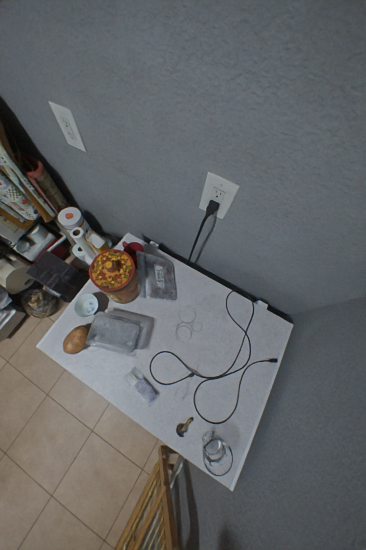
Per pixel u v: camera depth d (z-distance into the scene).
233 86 0.299
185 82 0.330
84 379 0.631
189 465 0.925
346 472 0.333
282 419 0.550
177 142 0.439
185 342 0.684
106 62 0.370
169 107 0.382
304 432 0.461
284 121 0.302
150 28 0.291
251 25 0.235
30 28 0.387
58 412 1.148
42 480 1.023
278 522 0.391
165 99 0.373
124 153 0.562
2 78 0.562
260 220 0.498
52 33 0.374
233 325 0.710
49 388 1.194
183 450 0.567
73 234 0.962
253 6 0.220
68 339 0.617
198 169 0.471
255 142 0.351
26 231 1.144
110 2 0.287
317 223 0.416
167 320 0.711
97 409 1.160
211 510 0.603
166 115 0.399
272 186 0.404
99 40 0.342
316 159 0.320
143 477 1.043
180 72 0.321
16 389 1.185
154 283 0.664
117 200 0.824
